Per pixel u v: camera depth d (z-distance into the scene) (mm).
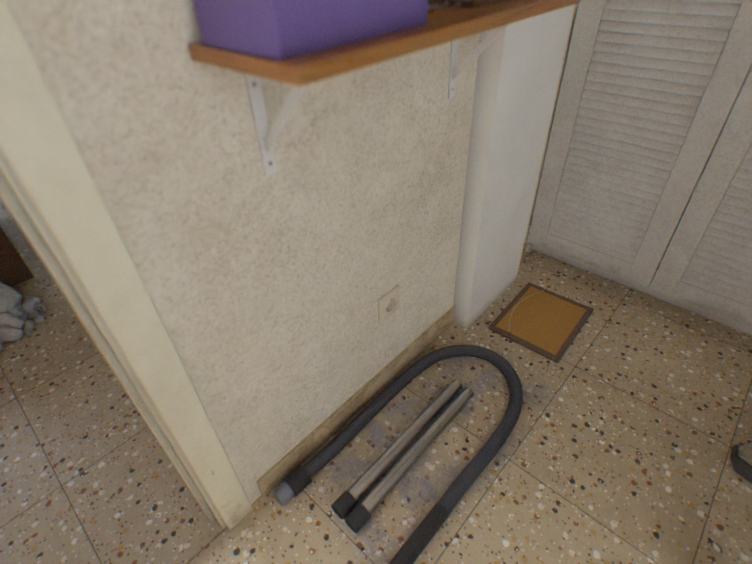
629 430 1150
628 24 1173
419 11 539
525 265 1722
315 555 947
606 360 1335
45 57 432
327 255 872
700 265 1342
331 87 709
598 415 1188
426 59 852
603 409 1202
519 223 1430
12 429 1224
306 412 1051
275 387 921
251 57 448
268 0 396
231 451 899
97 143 495
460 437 1152
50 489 1084
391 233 1008
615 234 1469
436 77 898
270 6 398
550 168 1509
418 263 1161
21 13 406
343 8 454
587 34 1240
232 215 668
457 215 1214
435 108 938
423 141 955
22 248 1961
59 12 426
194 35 524
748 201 1181
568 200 1532
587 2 1203
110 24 460
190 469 830
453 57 905
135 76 496
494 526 979
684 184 1256
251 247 721
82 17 440
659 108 1211
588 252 1565
